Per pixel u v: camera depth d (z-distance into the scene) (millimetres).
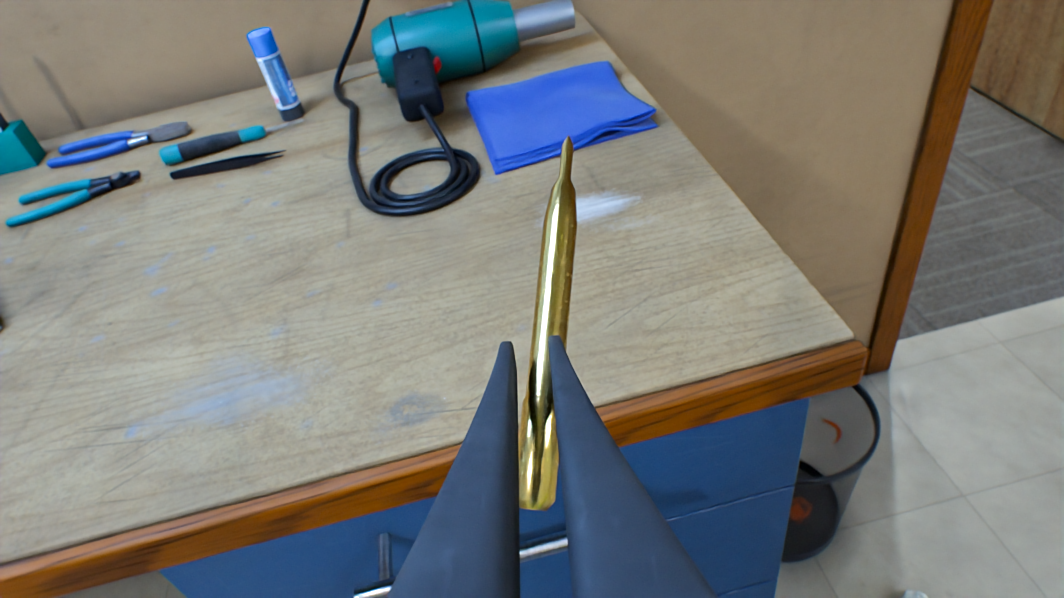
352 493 365
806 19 932
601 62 678
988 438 1305
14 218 658
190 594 462
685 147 562
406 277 493
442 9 703
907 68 1011
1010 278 1602
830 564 1178
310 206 595
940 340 1501
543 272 207
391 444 379
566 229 210
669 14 891
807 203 1140
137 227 620
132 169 718
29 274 589
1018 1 1994
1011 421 1324
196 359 464
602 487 129
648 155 563
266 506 363
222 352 465
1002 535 1166
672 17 895
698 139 1021
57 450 421
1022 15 1992
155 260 571
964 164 1960
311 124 726
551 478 190
